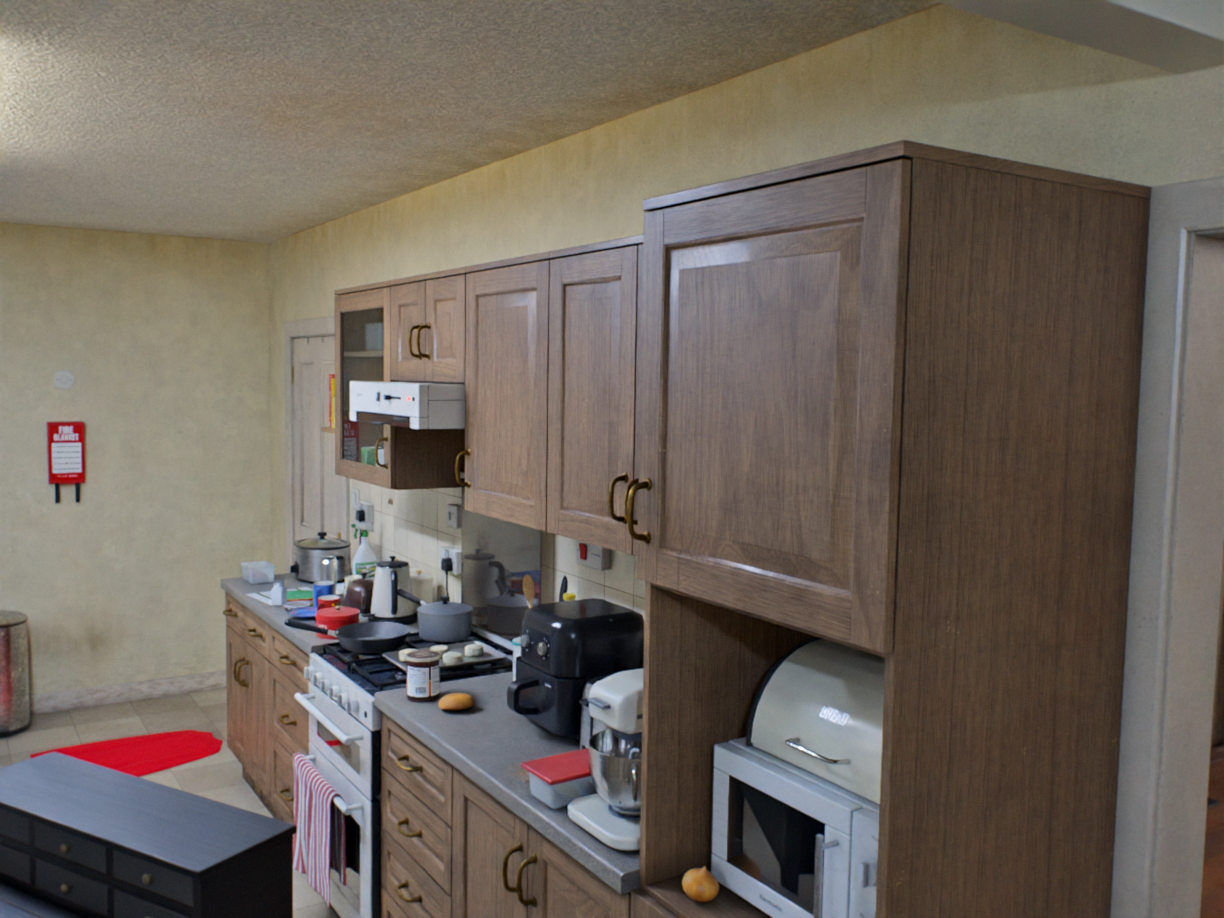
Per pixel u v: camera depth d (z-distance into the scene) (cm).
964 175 144.1
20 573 553.1
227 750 511.9
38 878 211.7
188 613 599.6
